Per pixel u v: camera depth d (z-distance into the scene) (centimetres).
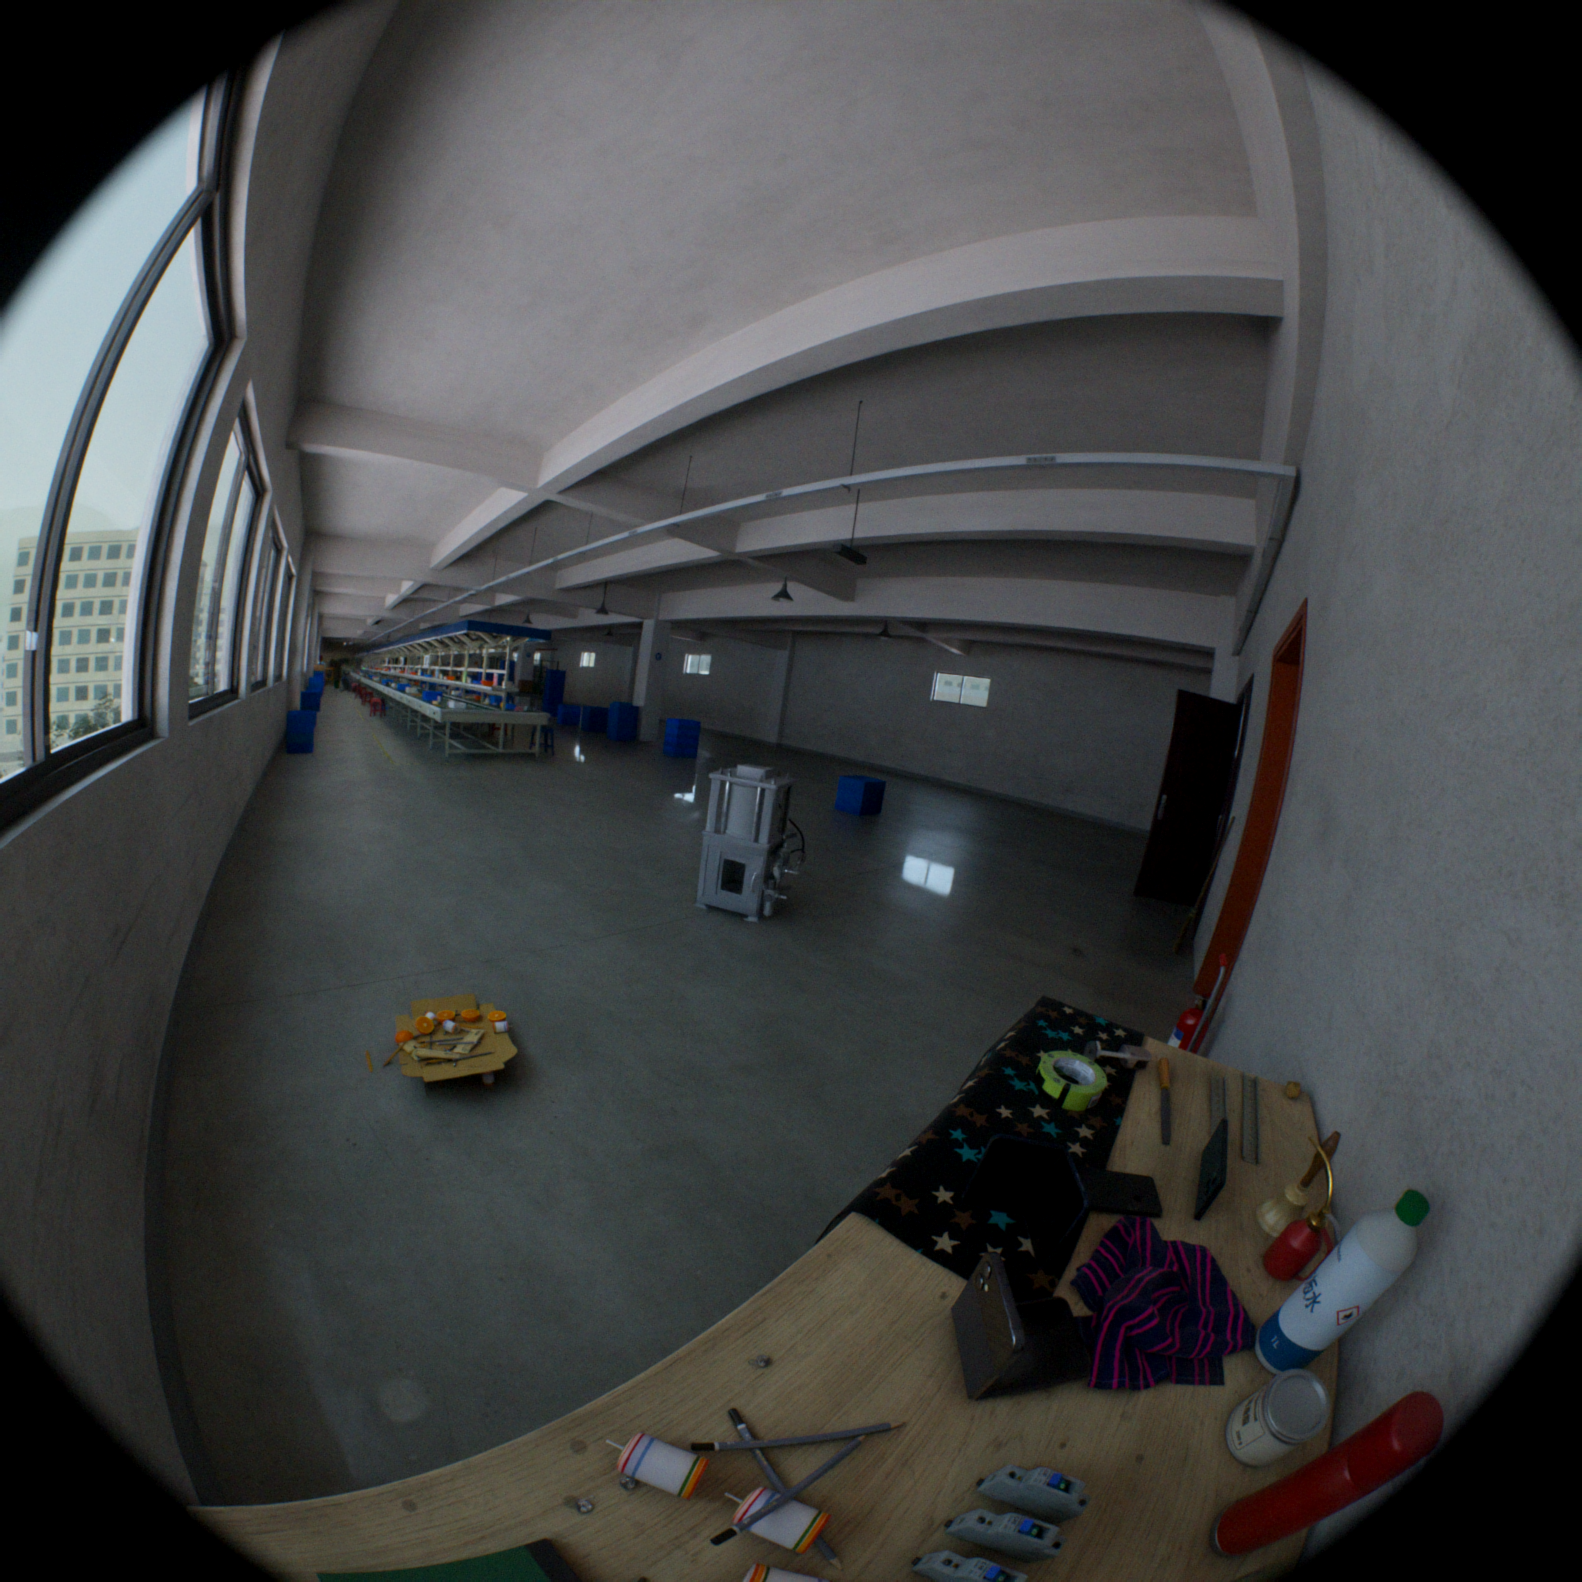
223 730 223.0
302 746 570.8
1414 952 43.5
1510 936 20.4
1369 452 61.8
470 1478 12.9
